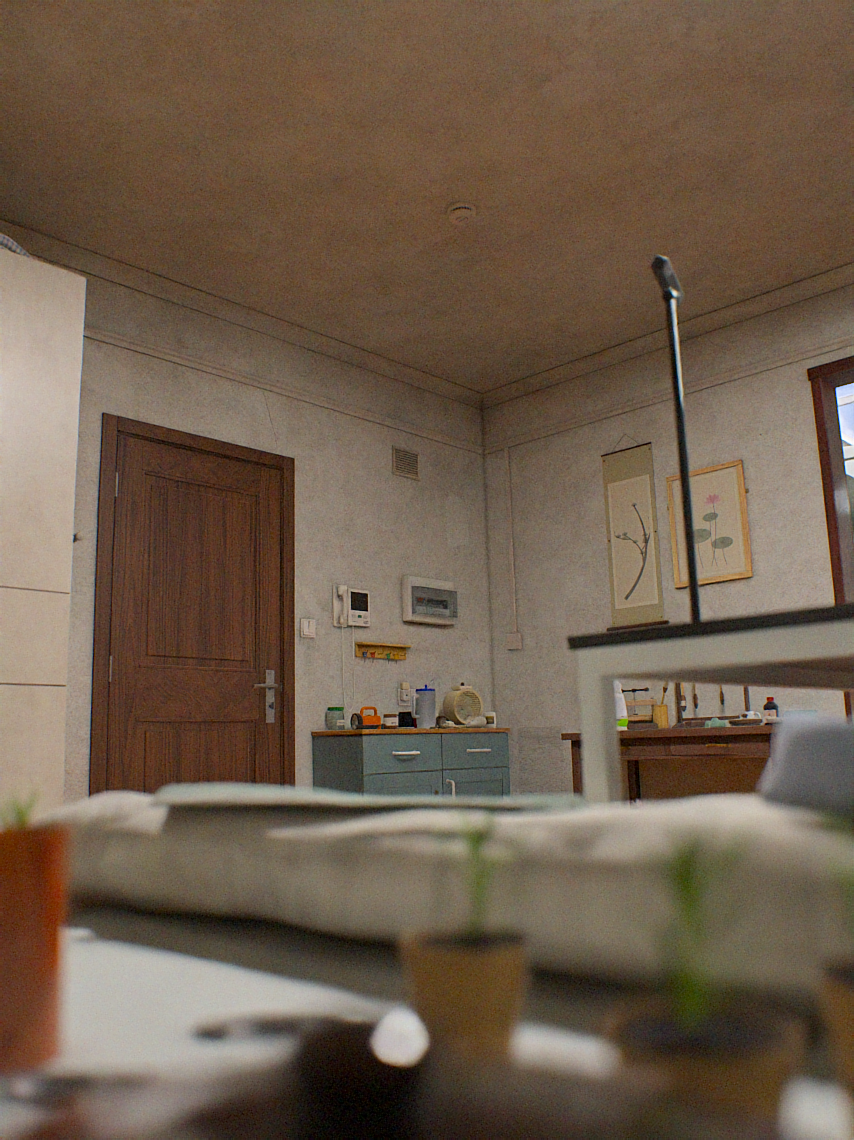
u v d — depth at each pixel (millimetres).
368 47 2722
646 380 4825
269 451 4415
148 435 3941
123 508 3825
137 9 2536
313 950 909
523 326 4650
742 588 4333
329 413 4725
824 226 3761
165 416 4032
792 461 4228
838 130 3141
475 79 2873
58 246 3734
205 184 3381
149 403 3983
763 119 3084
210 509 4136
